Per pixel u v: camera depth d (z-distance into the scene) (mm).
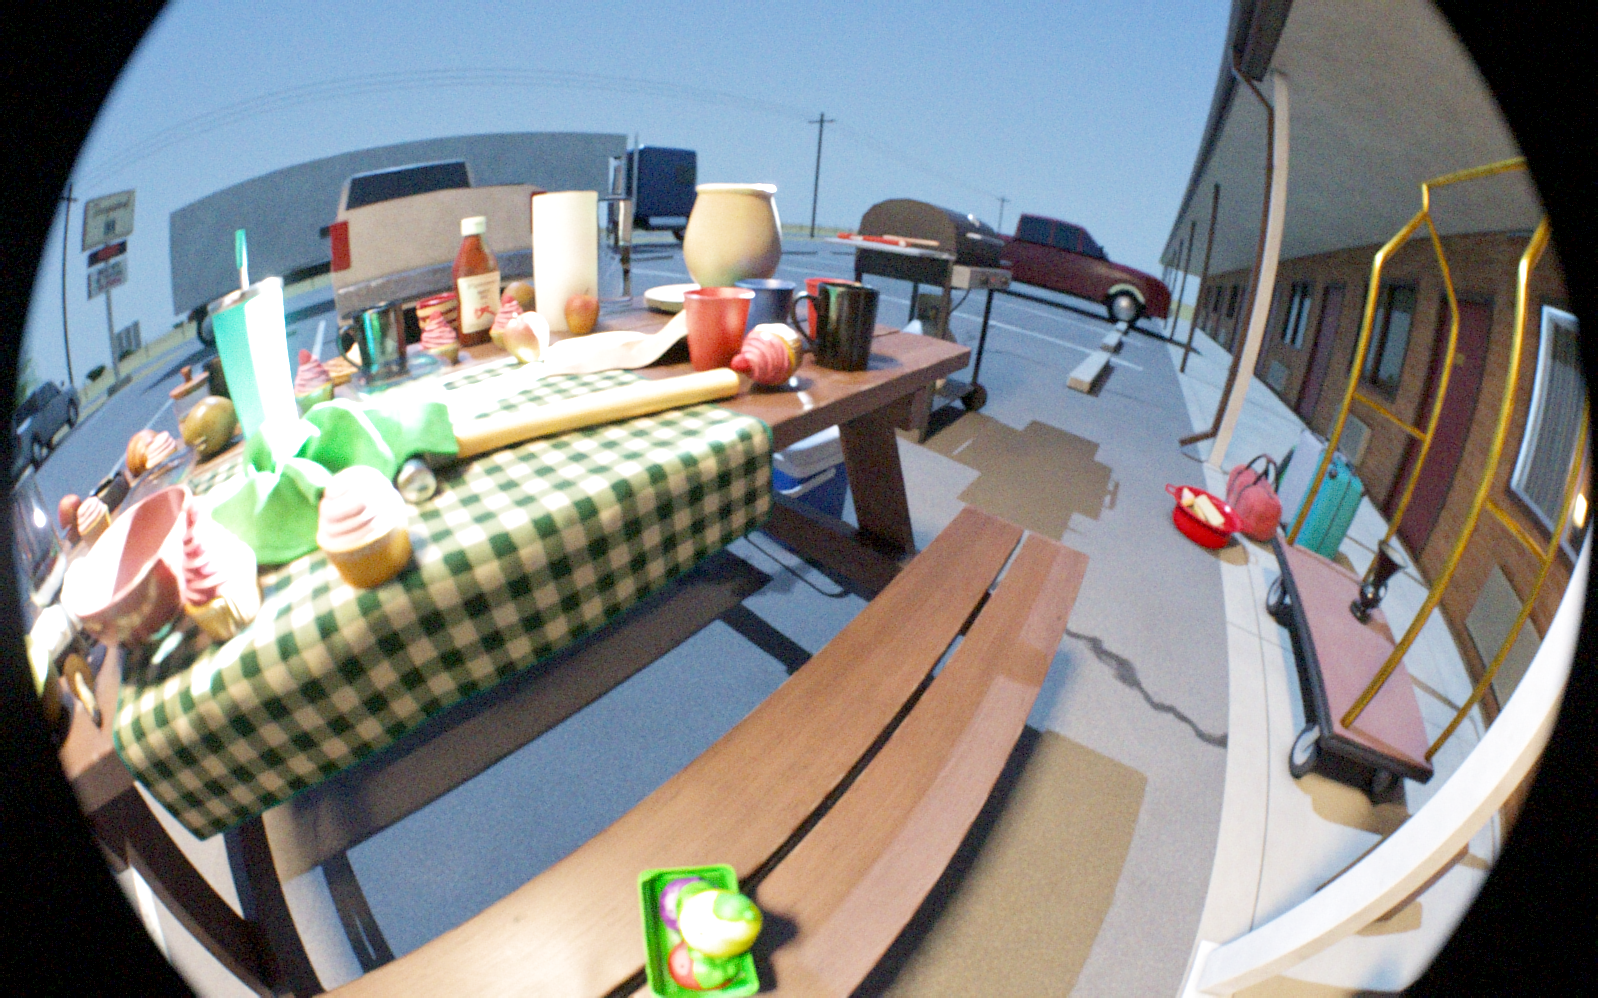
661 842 356
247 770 118
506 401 458
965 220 1918
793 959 270
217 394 336
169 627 112
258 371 272
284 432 240
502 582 268
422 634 230
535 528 284
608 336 665
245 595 149
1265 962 217
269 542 193
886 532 853
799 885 333
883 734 506
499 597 268
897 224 1906
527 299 778
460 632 250
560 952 240
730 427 425
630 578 361
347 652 185
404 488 273
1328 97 968
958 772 441
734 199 632
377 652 203
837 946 282
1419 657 808
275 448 227
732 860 349
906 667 570
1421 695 645
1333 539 1185
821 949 279
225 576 135
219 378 332
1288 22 674
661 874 297
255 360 265
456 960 197
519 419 365
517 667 296
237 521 179
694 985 215
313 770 164
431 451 297
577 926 266
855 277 2135
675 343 659
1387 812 385
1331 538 1193
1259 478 1636
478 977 191
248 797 114
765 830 380
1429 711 560
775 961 267
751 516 459
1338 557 1540
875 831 383
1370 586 788
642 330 751
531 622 294
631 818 372
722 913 230
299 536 217
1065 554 795
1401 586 1264
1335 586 974
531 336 550
